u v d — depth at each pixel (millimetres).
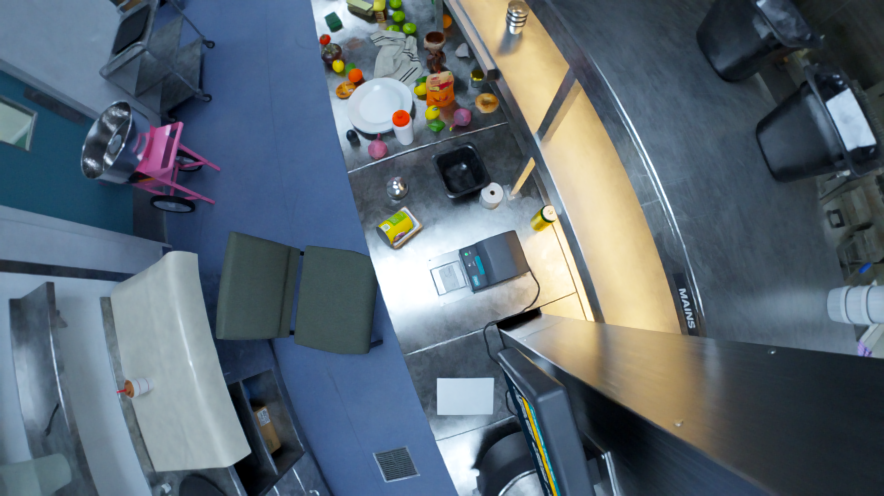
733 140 379
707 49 386
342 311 1482
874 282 1060
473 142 1180
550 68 758
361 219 1135
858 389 100
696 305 351
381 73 1227
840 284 342
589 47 397
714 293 343
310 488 1490
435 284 1094
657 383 269
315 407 1872
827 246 353
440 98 1138
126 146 1136
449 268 1098
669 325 658
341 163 2117
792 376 152
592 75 412
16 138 1207
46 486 497
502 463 819
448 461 1006
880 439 70
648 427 215
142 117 1239
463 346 1071
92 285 998
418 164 1166
